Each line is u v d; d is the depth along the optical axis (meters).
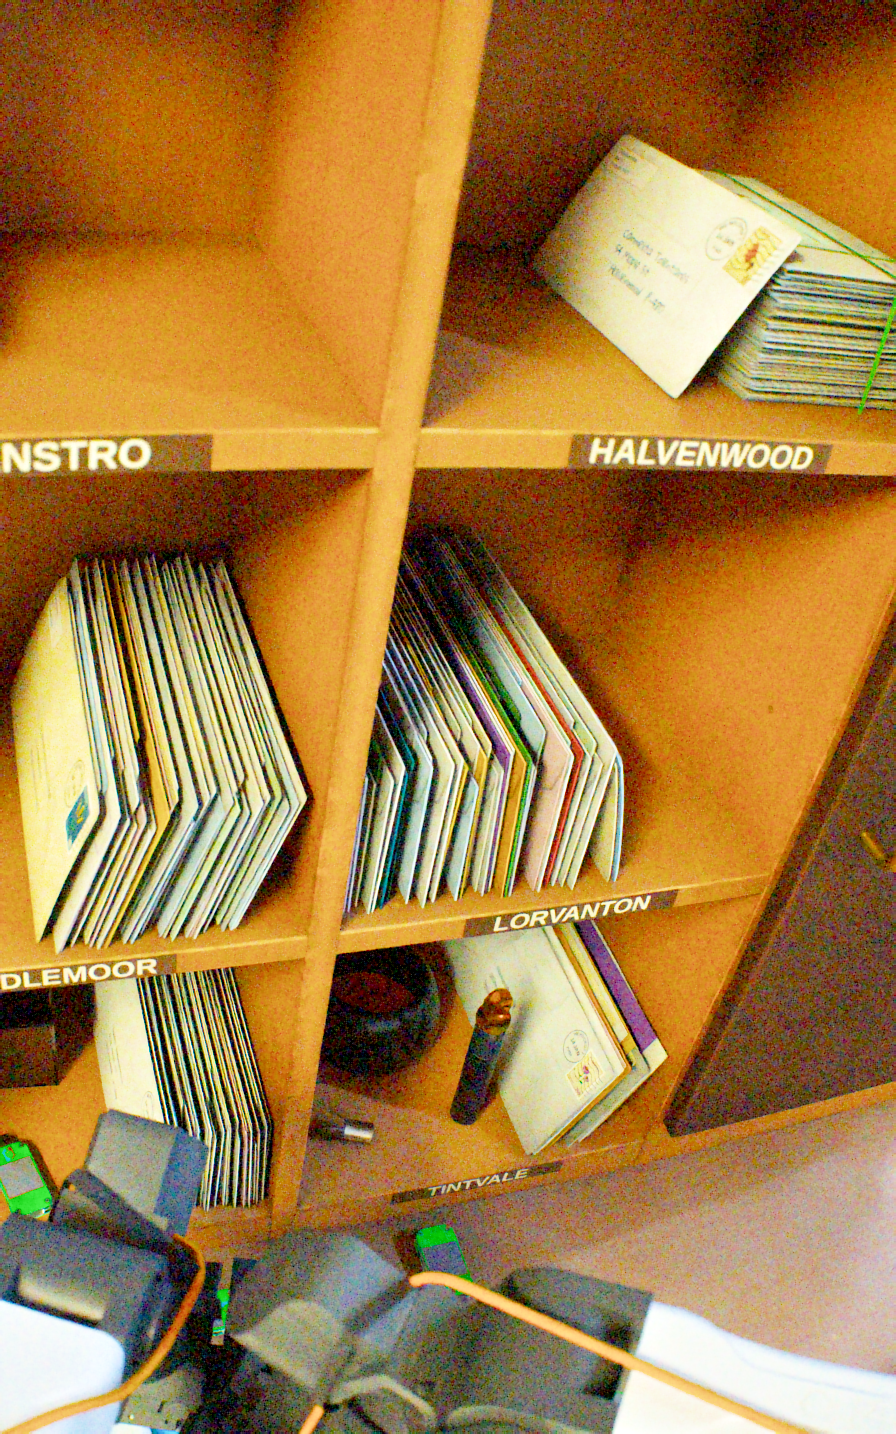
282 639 0.685
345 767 0.607
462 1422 0.438
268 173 0.652
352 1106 0.945
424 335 0.477
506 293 0.667
